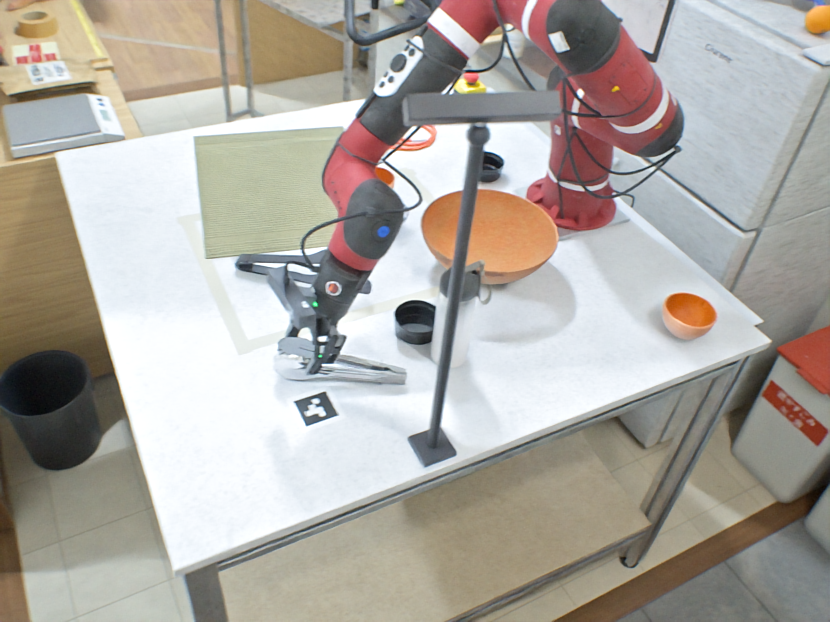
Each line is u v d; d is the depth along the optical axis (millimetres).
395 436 1236
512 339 1422
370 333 1409
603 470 1982
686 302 1475
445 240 1574
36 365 2132
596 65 1096
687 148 1821
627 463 2295
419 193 1221
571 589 1982
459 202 1606
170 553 1060
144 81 3896
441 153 1901
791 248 1897
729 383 1529
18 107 1951
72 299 2152
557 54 1079
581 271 1586
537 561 1777
